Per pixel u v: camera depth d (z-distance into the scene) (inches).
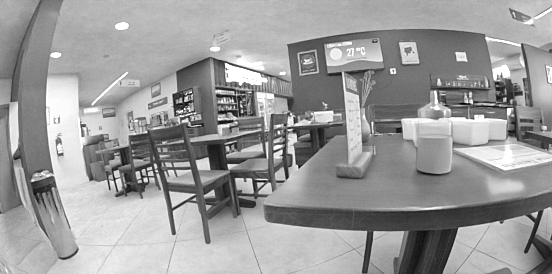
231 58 203.35
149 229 58.63
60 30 49.13
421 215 7.02
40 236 34.04
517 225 24.94
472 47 76.24
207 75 190.44
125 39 99.89
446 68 89.38
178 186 55.20
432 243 16.56
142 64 158.09
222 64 204.76
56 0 23.84
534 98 53.34
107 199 87.11
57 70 86.38
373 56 106.33
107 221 61.03
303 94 133.00
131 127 255.67
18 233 25.53
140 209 75.87
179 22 103.69
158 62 166.16
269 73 301.61
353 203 8.81
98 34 77.49
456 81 85.21
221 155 75.25
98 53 100.63
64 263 28.07
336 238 49.89
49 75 83.15
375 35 105.04
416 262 19.76
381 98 112.31
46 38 27.19
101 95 209.11
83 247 39.54
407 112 41.48
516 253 17.56
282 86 357.84
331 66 118.61
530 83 53.56
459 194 7.11
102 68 130.07
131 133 250.83
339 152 21.09
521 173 6.24
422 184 9.38
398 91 106.82
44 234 31.74
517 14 32.29
